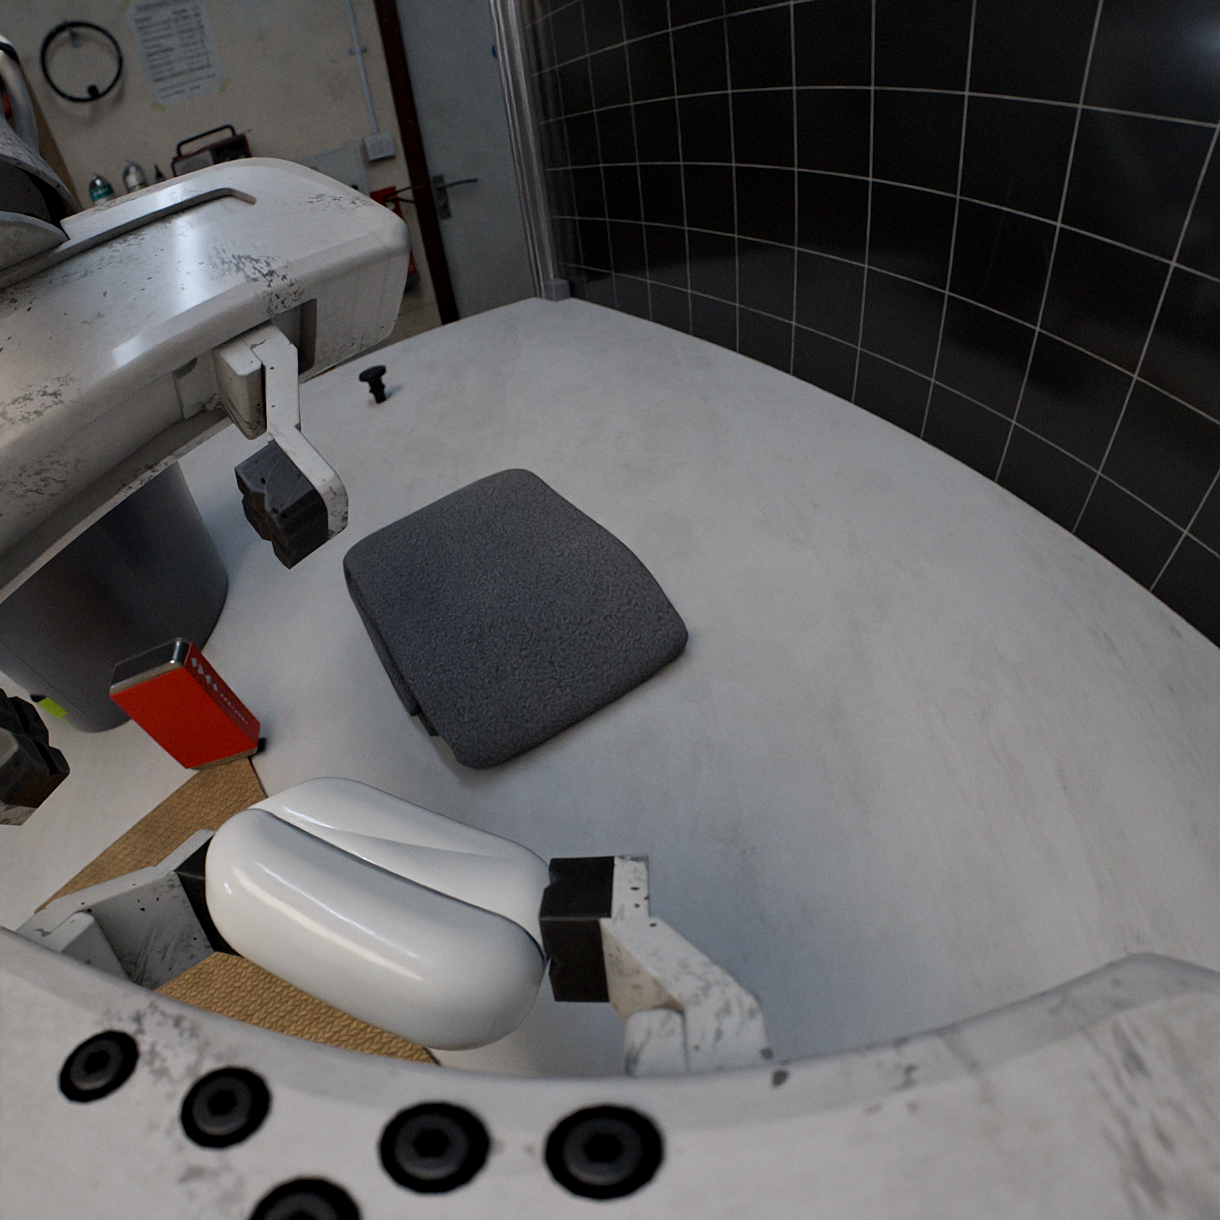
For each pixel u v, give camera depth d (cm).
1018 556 38.8
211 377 9.5
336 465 59.2
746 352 67.5
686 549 42.6
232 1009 21.0
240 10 74.2
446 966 5.8
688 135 51.9
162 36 68.1
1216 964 15.6
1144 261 22.9
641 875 7.4
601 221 75.7
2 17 45.6
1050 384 35.5
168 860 7.2
